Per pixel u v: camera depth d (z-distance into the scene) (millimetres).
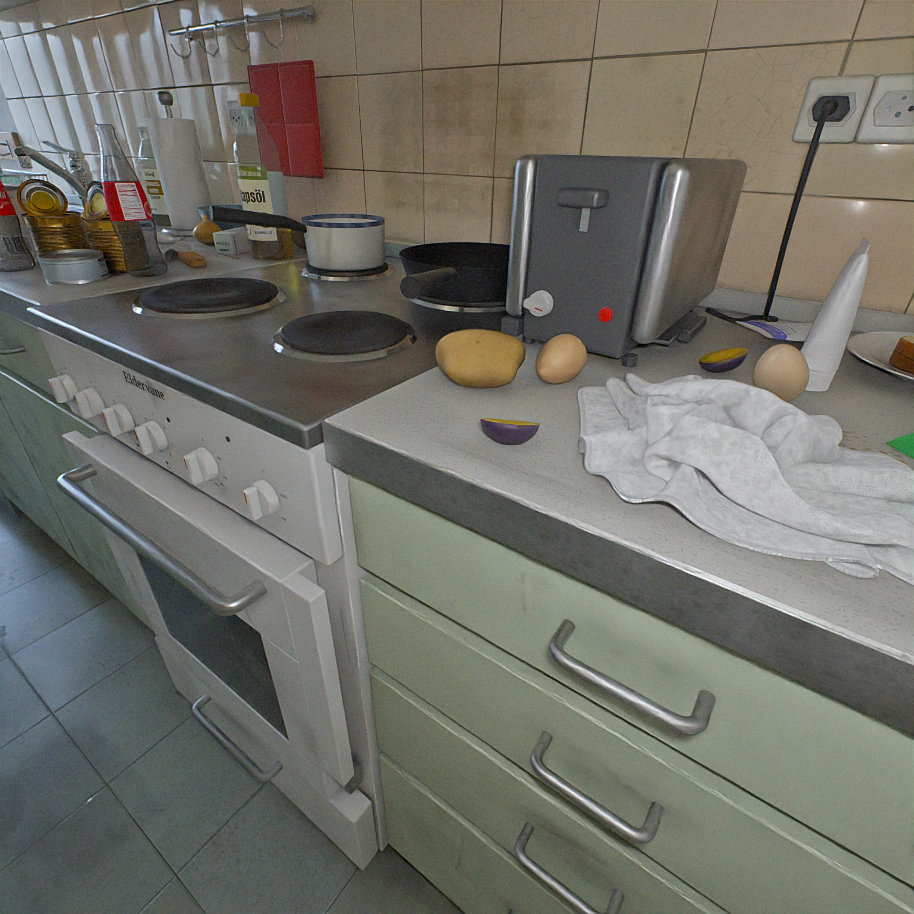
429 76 852
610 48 691
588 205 443
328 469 440
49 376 842
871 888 312
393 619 514
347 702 650
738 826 355
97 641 1282
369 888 868
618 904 470
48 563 1514
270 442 447
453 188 911
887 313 632
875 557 281
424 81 861
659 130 697
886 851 295
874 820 291
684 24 636
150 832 930
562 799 486
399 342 564
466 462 361
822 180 622
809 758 299
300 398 446
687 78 657
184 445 558
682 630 314
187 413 520
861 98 547
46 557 1536
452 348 451
